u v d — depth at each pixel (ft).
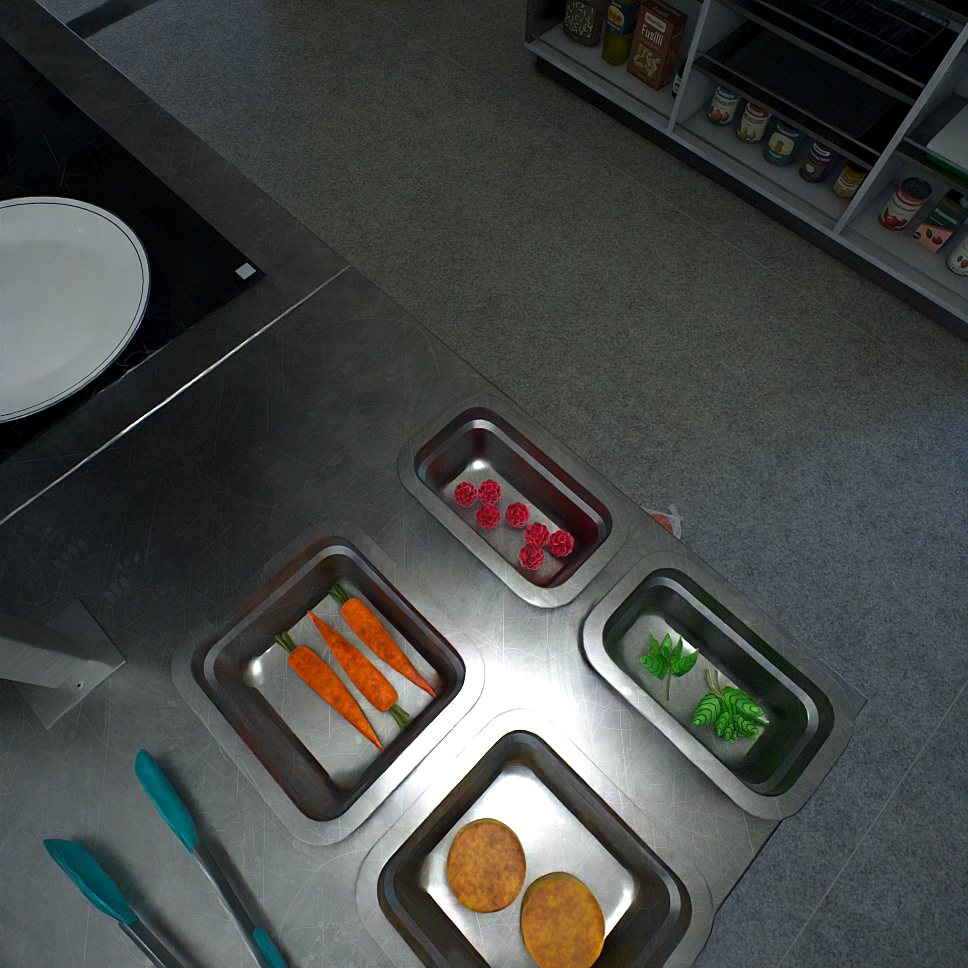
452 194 6.400
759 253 6.096
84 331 2.046
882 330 5.745
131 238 2.144
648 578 1.565
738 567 4.888
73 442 1.929
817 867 4.109
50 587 1.754
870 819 4.216
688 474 5.194
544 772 1.531
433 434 1.697
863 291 5.917
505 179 6.479
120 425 1.951
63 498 1.857
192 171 2.369
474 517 1.829
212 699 1.440
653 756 1.584
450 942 1.383
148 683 1.655
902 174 5.930
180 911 1.459
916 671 4.585
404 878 1.420
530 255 6.091
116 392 1.997
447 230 6.215
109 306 2.081
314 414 1.965
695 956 1.247
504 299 5.888
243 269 2.173
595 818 1.453
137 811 1.539
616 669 1.459
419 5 7.585
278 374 2.022
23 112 2.480
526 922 1.339
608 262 6.056
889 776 4.317
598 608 1.514
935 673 4.579
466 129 6.763
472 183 6.458
